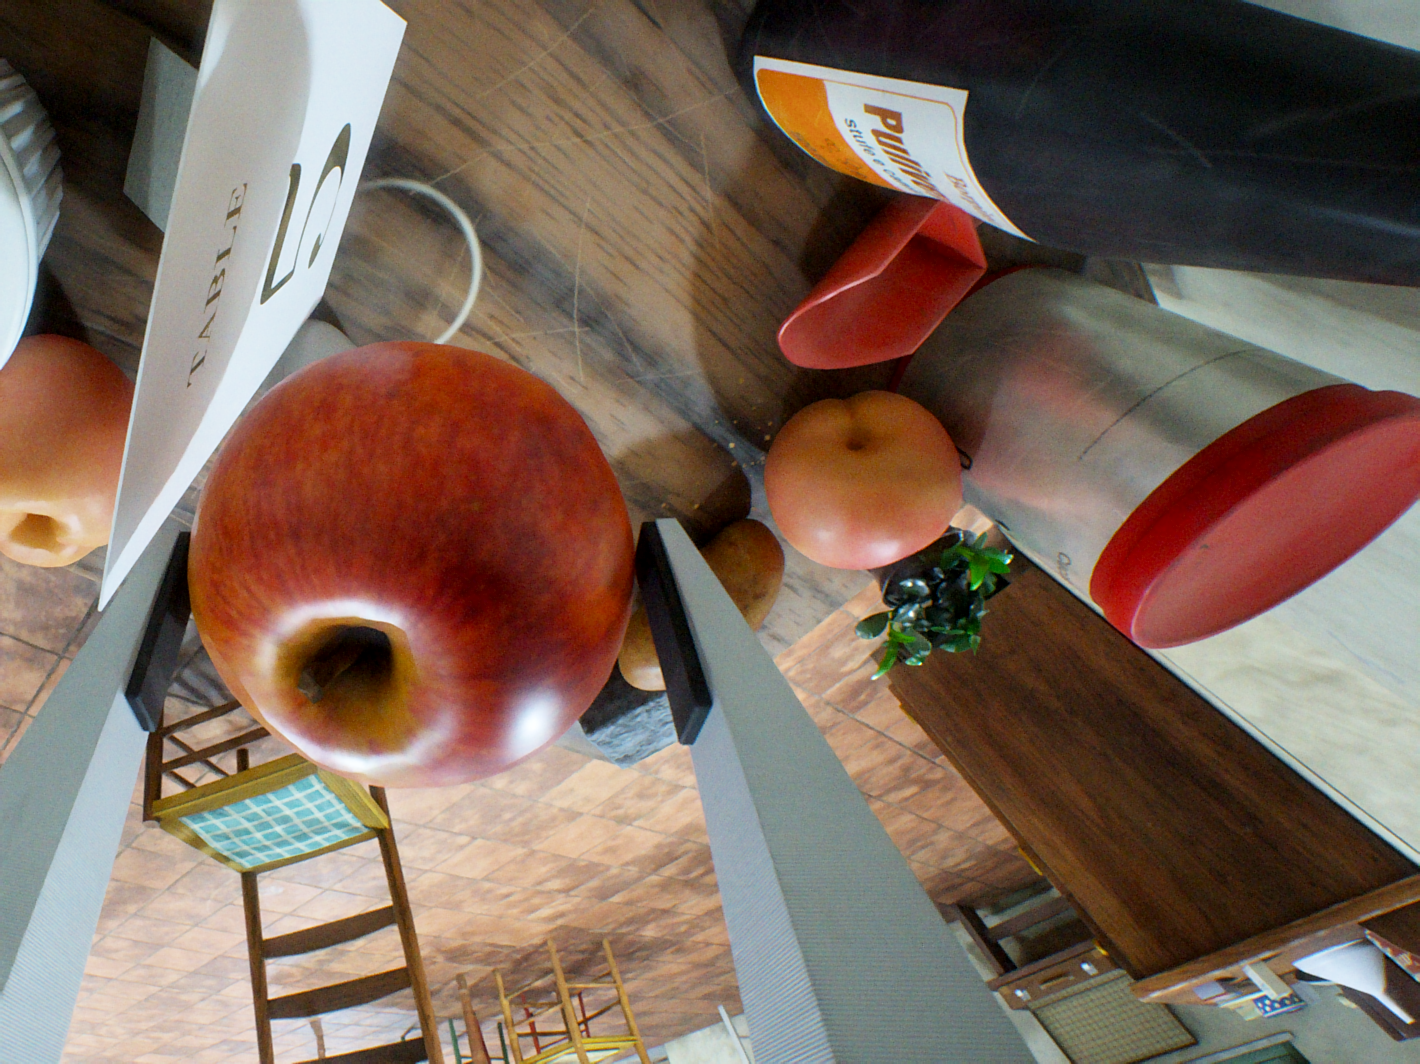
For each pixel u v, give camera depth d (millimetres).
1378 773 819
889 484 245
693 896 2698
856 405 267
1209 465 177
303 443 91
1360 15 135
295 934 1360
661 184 241
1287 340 247
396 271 260
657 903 2700
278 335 196
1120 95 111
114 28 207
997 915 3382
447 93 222
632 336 278
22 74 213
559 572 81
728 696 73
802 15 183
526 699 84
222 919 2445
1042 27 121
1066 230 140
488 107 225
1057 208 135
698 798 2135
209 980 2883
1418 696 408
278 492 89
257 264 136
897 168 181
